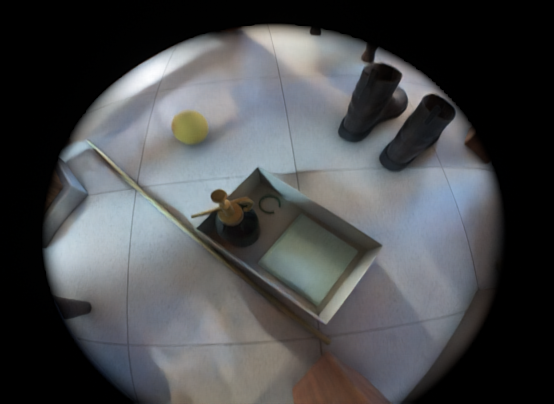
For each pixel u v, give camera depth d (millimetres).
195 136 453
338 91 558
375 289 405
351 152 495
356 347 375
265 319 392
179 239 437
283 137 508
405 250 426
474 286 400
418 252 424
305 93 554
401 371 358
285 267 408
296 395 315
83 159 506
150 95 568
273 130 515
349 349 374
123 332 383
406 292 402
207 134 515
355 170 480
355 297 401
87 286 409
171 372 363
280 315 394
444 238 432
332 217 393
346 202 458
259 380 360
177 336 383
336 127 517
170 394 350
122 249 432
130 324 388
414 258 421
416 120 338
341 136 496
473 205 455
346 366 333
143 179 481
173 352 374
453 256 420
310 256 414
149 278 415
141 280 413
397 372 358
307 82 569
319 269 407
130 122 537
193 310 397
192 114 429
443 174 479
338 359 351
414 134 360
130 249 432
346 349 374
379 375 358
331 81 571
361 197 461
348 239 430
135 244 435
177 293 406
